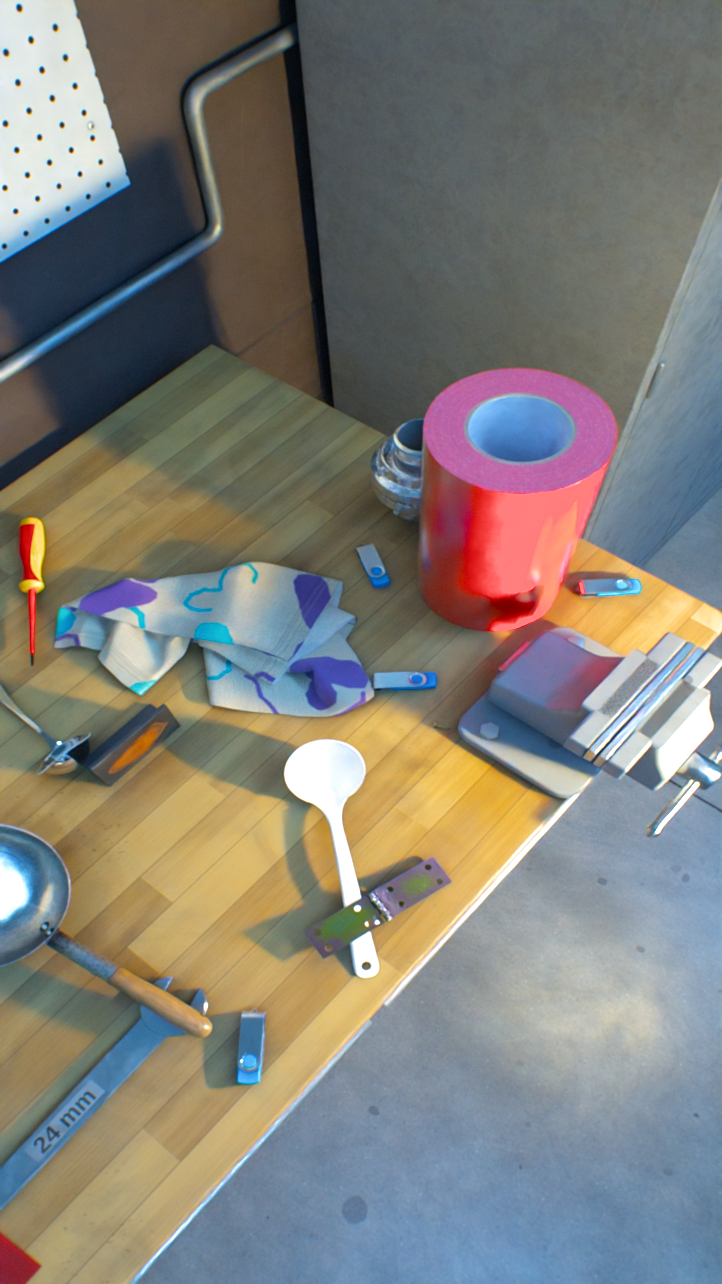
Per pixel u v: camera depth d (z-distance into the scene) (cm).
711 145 74.3
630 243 86.5
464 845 80.7
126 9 79.1
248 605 89.9
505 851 80.3
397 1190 143.7
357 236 109.2
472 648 90.2
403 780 83.8
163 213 97.2
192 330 113.0
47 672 90.1
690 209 79.9
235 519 98.6
